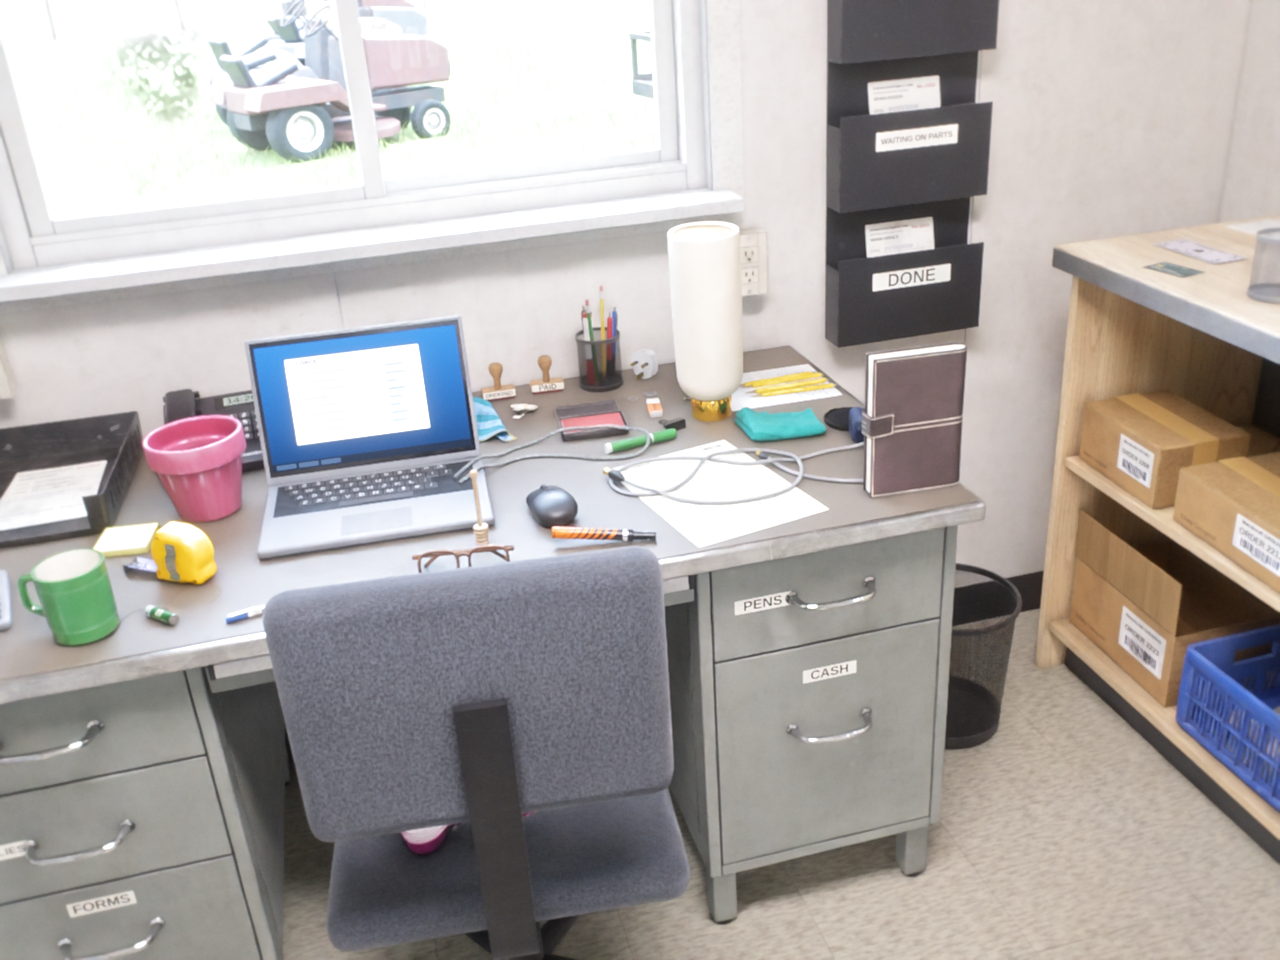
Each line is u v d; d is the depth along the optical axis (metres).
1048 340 2.490
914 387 1.646
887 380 1.633
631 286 2.208
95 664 1.438
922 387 1.648
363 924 1.421
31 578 1.475
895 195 2.197
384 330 1.841
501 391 2.144
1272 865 2.012
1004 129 2.273
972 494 1.698
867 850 2.102
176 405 1.968
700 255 1.851
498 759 1.270
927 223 2.301
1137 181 2.392
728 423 1.989
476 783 1.280
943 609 1.787
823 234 2.264
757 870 2.075
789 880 2.049
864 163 2.157
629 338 2.248
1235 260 2.033
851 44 2.063
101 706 1.500
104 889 1.608
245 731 1.788
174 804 1.583
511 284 2.148
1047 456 2.610
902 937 1.921
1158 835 2.092
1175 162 2.397
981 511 1.681
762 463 1.823
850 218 2.260
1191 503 2.033
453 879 1.461
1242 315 1.778
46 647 1.476
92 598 1.458
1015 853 2.074
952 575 1.765
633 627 1.239
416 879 1.465
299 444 1.836
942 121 2.163
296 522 1.715
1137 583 2.238
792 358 2.257
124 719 1.515
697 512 1.698
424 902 1.435
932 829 2.140
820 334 2.348
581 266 2.168
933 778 1.923
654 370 2.201
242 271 1.933
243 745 1.746
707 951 1.920
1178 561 2.462
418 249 1.991
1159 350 2.302
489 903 1.361
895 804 1.924
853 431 1.863
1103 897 1.971
